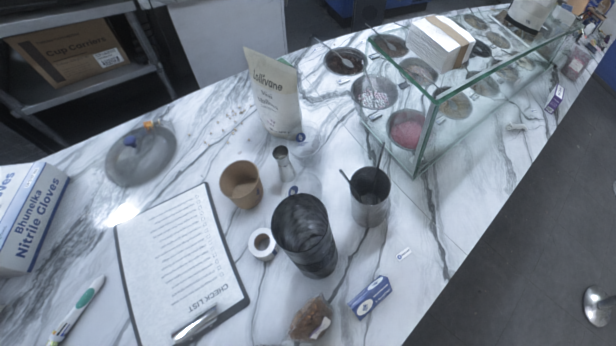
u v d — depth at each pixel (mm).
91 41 426
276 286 402
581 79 1790
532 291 1667
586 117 3529
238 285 356
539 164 2461
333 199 573
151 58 631
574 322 1658
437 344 1211
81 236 206
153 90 970
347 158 653
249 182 468
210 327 288
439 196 735
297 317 317
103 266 215
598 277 2001
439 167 792
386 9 2571
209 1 722
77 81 425
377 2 1432
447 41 559
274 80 458
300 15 2050
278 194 502
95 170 259
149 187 322
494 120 1049
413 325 506
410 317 513
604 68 4478
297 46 1835
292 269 439
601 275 2028
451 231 690
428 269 600
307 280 445
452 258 647
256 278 386
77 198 221
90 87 455
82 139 581
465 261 1580
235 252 385
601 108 3998
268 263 415
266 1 983
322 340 396
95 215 234
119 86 781
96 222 231
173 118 414
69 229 196
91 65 452
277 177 520
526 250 1843
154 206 313
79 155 245
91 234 219
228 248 377
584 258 2052
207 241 356
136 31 534
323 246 373
